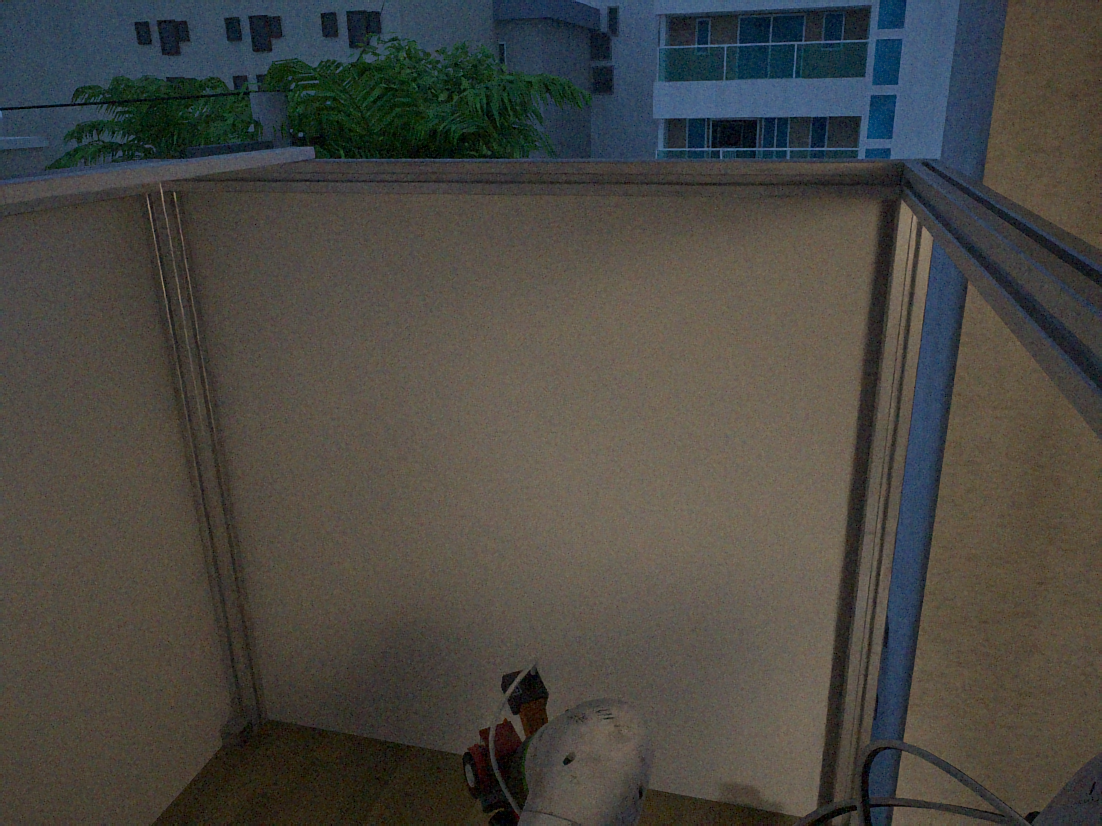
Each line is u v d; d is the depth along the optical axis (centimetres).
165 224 120.3
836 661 120.4
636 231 107.6
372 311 121.0
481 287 115.5
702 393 112.4
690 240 106.3
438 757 144.0
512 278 113.9
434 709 142.7
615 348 113.5
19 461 104.3
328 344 124.6
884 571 109.9
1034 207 90.6
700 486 116.9
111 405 117.9
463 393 121.6
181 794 137.4
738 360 109.7
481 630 134.7
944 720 113.2
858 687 117.4
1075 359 34.0
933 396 112.6
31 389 105.2
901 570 130.2
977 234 52.8
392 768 141.9
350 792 137.2
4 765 105.3
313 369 126.7
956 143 109.7
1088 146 87.5
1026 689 108.7
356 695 146.2
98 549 117.5
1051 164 88.9
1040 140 88.4
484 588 131.9
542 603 130.0
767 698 125.3
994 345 96.2
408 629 138.4
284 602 143.4
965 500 102.8
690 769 133.2
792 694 124.0
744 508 116.3
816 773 127.5
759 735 127.8
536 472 122.8
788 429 111.1
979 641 108.3
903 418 102.8
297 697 150.0
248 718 148.7
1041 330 38.2
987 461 100.6
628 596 125.7
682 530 119.8
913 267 97.7
